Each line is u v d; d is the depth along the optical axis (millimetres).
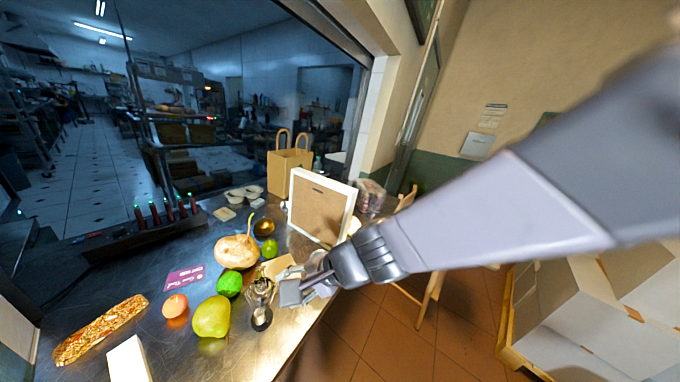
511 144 73
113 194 2220
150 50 6874
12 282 292
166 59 8010
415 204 119
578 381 837
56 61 5993
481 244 86
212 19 3488
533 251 71
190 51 6104
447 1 1234
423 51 1177
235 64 4526
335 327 1152
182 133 1756
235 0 2724
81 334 286
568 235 61
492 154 80
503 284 1660
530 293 1198
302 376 912
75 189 2203
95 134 4699
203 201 814
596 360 786
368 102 1039
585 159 54
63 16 4227
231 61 4610
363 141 1122
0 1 3679
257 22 3380
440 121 2471
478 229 86
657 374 699
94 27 4727
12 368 227
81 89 6751
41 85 5688
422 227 115
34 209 1767
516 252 75
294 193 619
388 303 1353
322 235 588
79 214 1799
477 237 87
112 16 3910
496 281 1686
